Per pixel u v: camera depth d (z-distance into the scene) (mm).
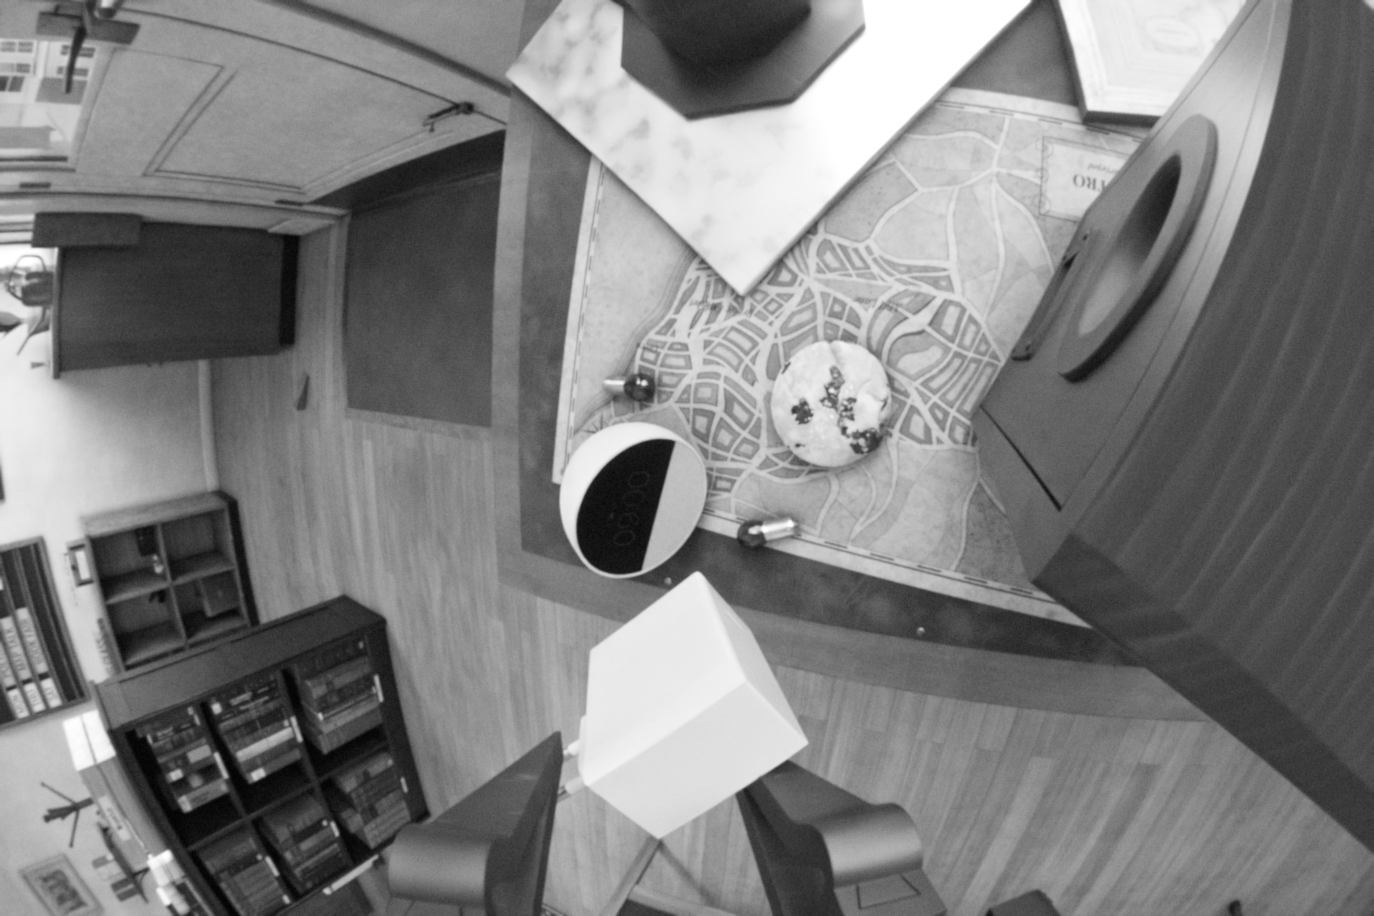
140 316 1220
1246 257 60
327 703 1507
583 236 464
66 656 1482
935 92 318
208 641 2348
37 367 1325
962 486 360
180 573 2052
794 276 392
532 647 1423
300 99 740
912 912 73
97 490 1760
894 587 389
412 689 1748
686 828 1294
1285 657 60
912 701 1001
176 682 1089
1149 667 75
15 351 1250
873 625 399
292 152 988
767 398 413
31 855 835
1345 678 51
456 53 665
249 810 1173
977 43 296
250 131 816
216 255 1450
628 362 460
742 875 1241
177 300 1343
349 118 873
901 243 356
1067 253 265
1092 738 837
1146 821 773
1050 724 877
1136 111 251
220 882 982
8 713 1044
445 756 1738
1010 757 917
